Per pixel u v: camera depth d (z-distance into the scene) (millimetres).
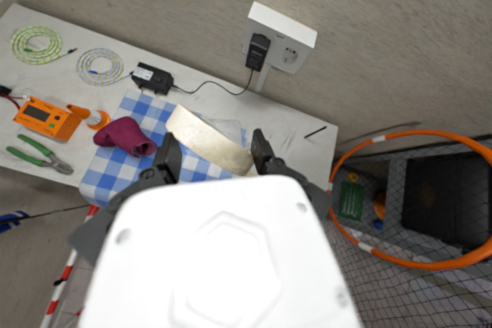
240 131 466
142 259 50
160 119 432
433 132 362
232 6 285
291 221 65
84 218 922
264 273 51
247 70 440
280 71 408
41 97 381
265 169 116
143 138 360
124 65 433
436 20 215
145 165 408
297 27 277
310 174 506
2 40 378
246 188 74
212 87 478
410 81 322
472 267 343
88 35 424
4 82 368
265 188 75
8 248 578
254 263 53
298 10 261
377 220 947
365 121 506
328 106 489
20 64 380
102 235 72
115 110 413
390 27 243
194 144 114
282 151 497
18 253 618
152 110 431
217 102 475
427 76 299
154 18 356
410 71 301
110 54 429
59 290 493
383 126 502
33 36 394
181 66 467
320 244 61
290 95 493
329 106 488
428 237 576
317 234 63
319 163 519
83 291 952
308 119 534
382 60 298
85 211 914
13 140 356
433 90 323
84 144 387
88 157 385
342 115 513
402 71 306
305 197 76
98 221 76
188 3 302
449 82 295
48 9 412
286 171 111
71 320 594
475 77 269
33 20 399
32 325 768
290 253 56
